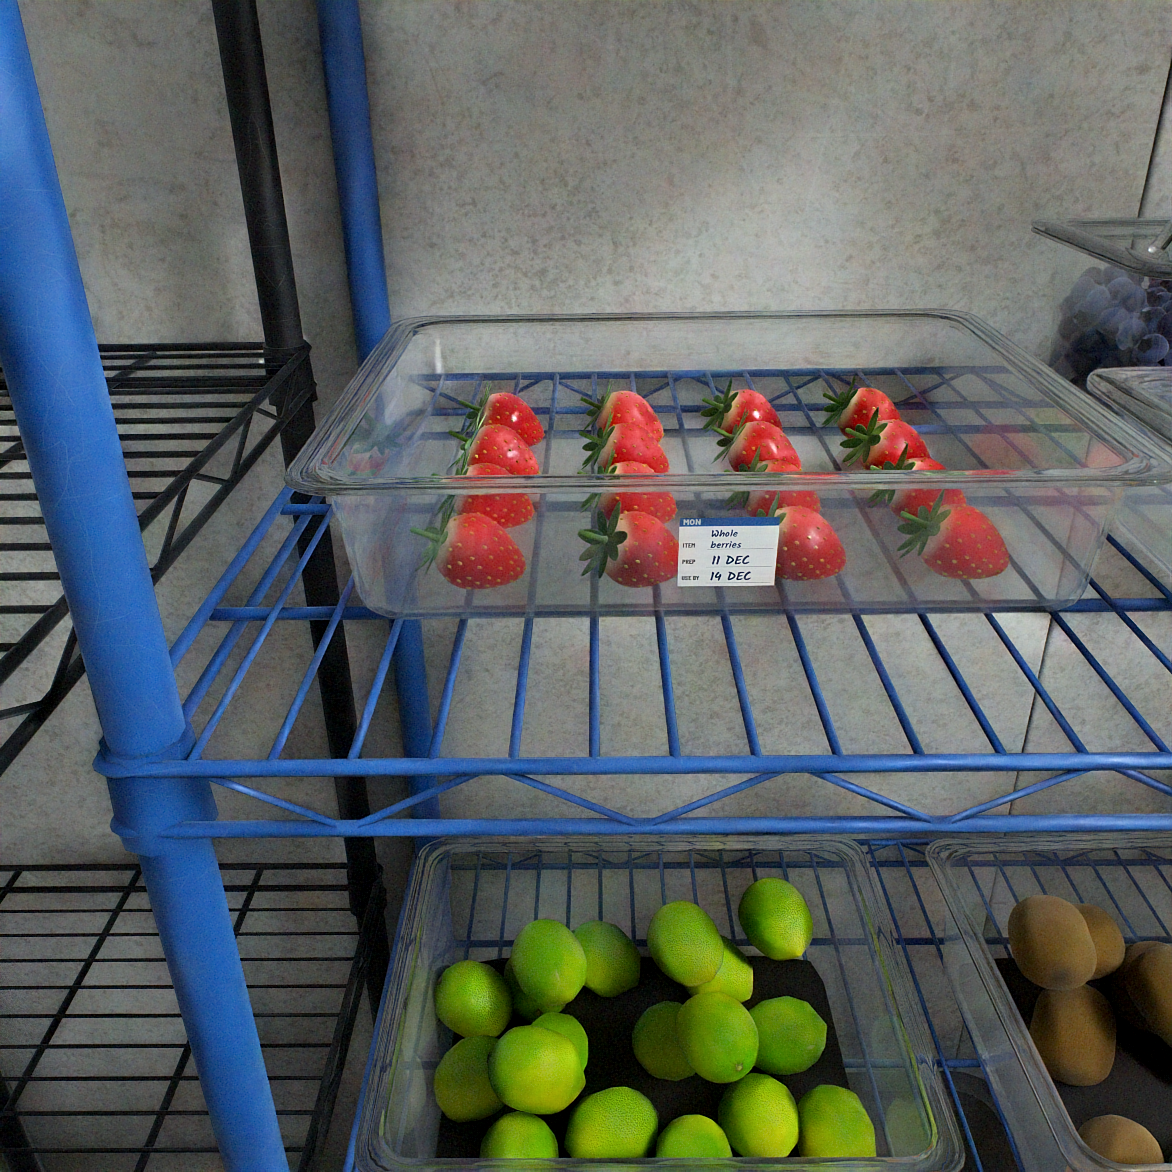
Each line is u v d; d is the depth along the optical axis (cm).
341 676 78.3
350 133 63.1
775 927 70.8
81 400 28.4
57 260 26.9
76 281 27.7
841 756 33.0
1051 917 69.6
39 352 27.4
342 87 61.9
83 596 30.6
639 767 33.0
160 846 34.6
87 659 31.8
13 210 25.8
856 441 52.6
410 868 89.1
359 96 62.5
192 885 36.1
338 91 62.0
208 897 36.8
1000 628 40.0
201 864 36.2
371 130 64.4
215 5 58.1
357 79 62.1
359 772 33.1
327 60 61.4
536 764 33.0
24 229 26.0
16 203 25.8
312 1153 67.4
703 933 69.6
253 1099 41.6
